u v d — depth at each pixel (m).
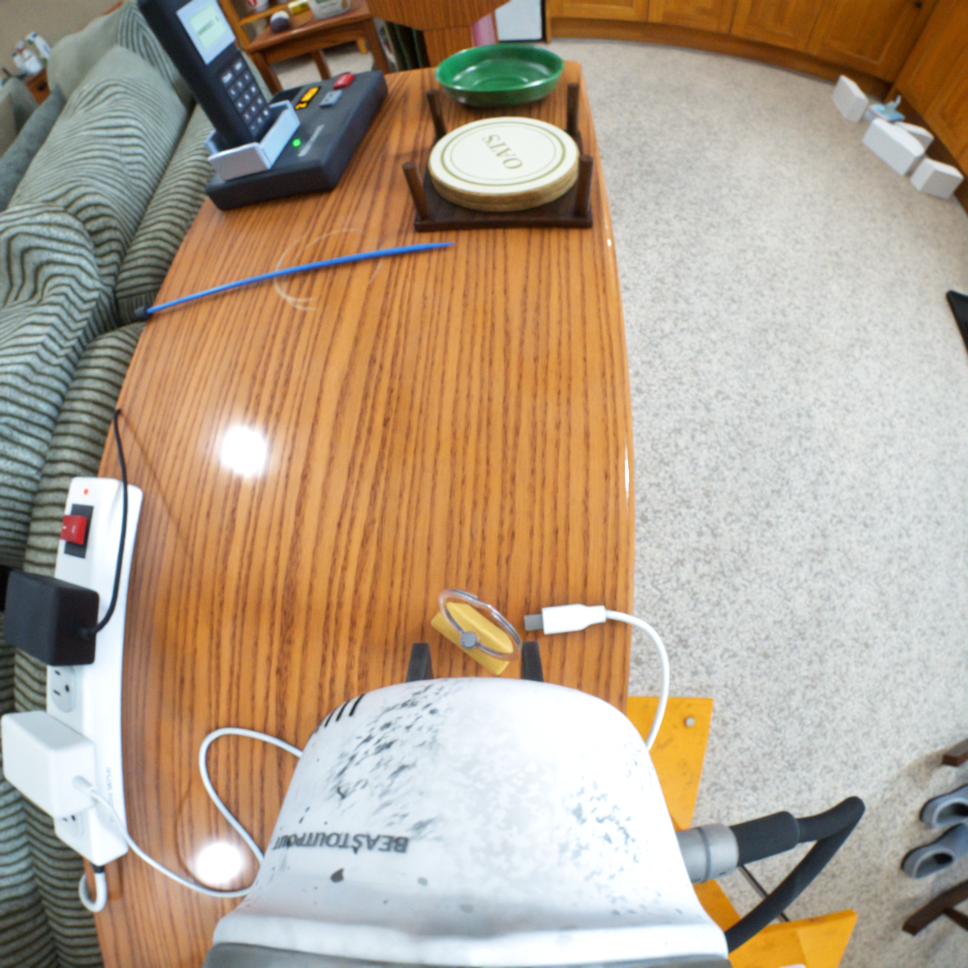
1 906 0.147
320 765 0.065
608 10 1.250
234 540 0.215
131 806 0.182
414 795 0.054
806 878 0.054
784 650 0.778
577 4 1.250
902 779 0.630
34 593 0.154
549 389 0.214
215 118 0.212
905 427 0.848
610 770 0.061
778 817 0.058
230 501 0.221
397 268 0.246
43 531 0.277
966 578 0.721
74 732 0.161
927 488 0.800
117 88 0.343
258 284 0.261
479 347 0.225
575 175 0.236
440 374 0.223
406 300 0.239
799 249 1.019
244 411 0.235
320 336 0.240
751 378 0.939
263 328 0.249
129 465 0.239
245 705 0.192
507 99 0.260
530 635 0.186
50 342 0.294
